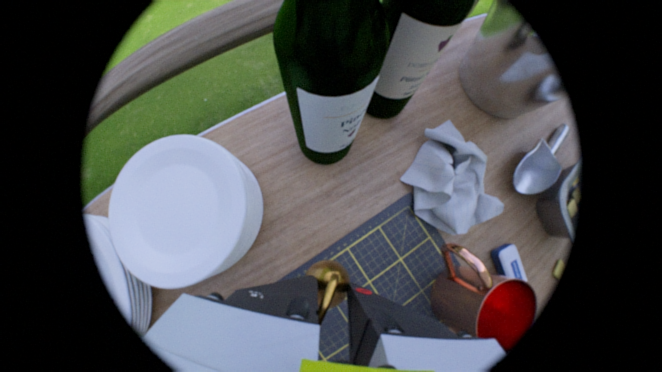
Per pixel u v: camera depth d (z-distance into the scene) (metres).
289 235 0.280
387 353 0.054
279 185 0.294
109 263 0.207
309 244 0.278
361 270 0.272
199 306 0.056
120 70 0.308
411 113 0.328
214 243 0.205
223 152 0.223
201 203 0.218
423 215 0.284
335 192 0.295
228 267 0.244
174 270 0.195
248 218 0.218
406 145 0.316
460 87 0.345
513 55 0.227
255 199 0.247
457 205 0.256
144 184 0.219
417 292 0.268
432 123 0.326
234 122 0.311
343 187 0.297
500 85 0.273
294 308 0.078
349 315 0.105
